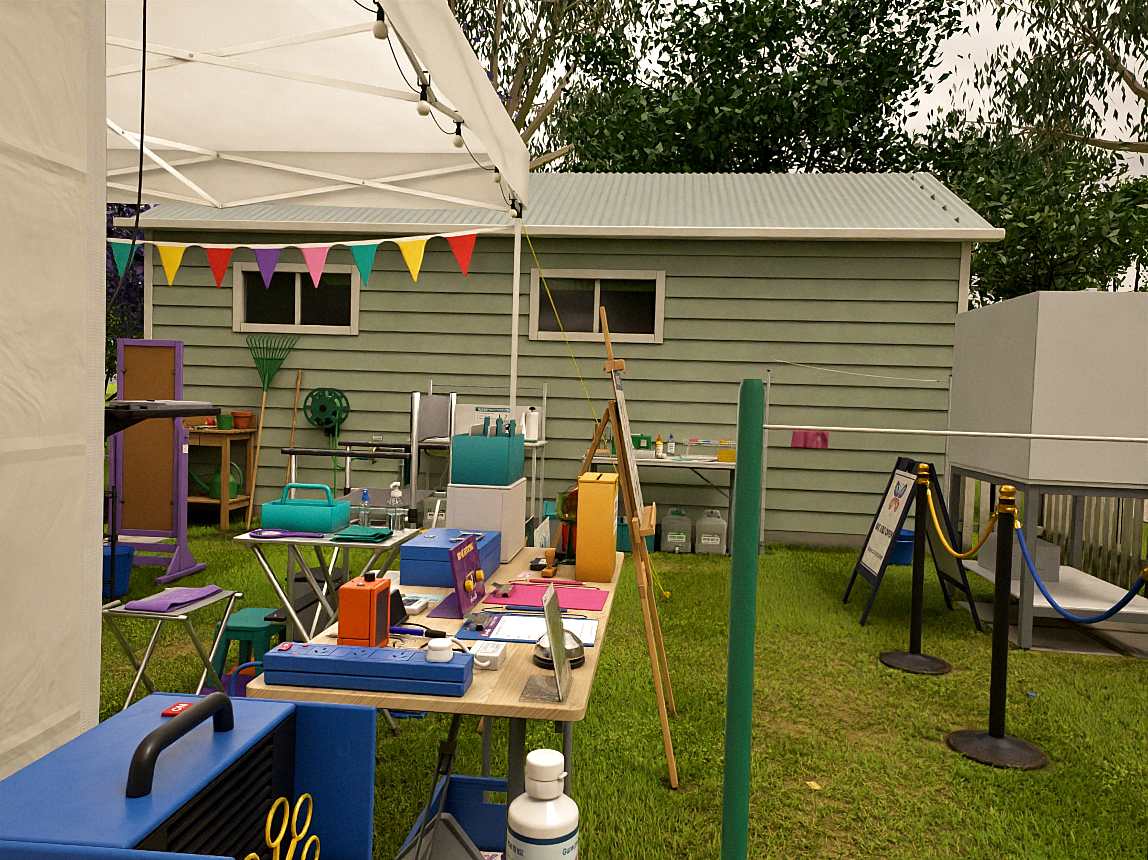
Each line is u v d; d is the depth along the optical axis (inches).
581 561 77.63
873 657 153.04
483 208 160.59
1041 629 178.22
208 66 143.74
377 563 218.75
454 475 84.77
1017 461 164.99
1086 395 158.65
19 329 36.87
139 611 105.05
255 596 181.44
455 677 47.48
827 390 257.29
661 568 226.77
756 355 258.97
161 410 45.45
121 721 25.13
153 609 104.88
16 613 37.37
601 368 264.32
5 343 36.15
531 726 117.08
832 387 257.16
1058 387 159.13
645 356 262.54
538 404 266.96
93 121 41.10
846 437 257.11
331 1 117.94
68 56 39.38
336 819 26.88
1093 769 108.23
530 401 267.27
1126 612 159.90
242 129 158.77
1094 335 158.12
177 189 166.92
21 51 36.65
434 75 95.66
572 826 25.27
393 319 271.01
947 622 179.48
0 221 35.71
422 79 94.40
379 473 273.53
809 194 293.51
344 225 266.00
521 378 267.37
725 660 149.35
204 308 277.81
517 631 60.48
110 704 119.78
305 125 156.17
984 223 256.62
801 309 257.13
